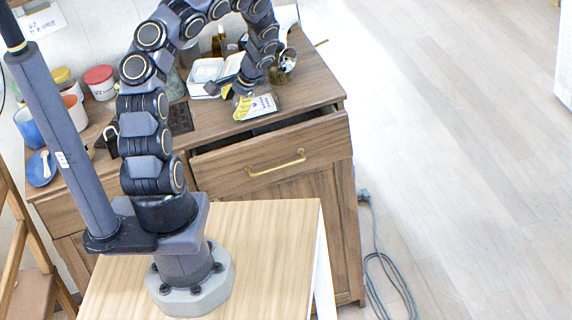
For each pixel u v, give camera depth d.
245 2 1.068
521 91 2.421
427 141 2.438
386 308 2.078
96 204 1.137
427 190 2.298
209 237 1.388
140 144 1.074
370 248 2.239
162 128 1.068
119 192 1.688
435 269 2.095
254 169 1.607
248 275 1.293
